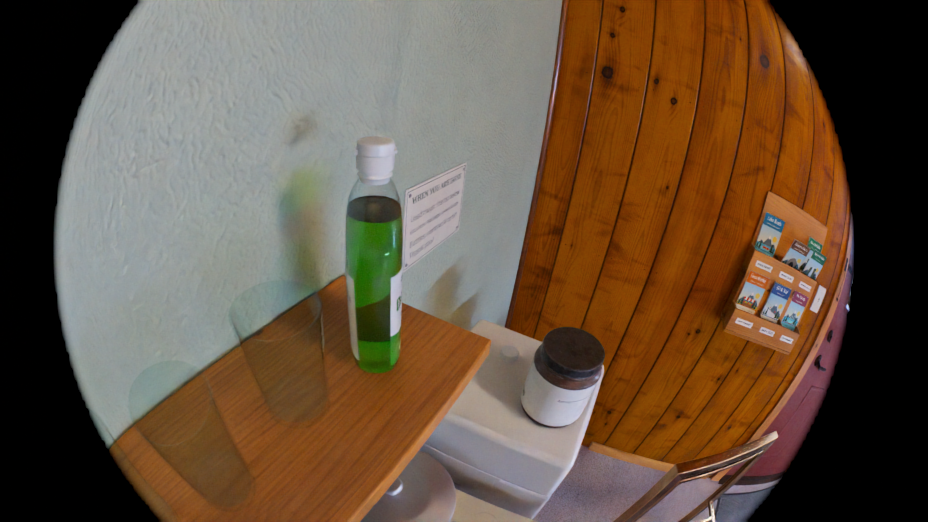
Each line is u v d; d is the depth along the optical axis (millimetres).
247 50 265
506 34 730
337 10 336
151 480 175
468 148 745
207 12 206
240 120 291
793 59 626
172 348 280
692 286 1192
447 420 683
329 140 406
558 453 612
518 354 824
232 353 349
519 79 880
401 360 382
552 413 640
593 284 1383
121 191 198
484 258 1063
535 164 1257
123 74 156
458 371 377
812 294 893
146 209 228
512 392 742
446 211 738
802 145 766
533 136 1137
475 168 807
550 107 1192
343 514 225
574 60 1102
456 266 888
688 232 1133
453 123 656
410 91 512
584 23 1029
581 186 1266
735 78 844
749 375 1155
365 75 419
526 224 1401
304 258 431
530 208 1371
